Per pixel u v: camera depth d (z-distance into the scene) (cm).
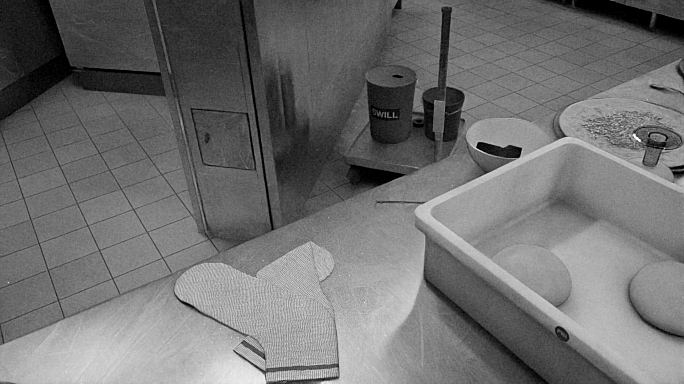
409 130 268.4
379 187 105.1
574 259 86.0
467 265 72.5
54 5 331.7
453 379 70.9
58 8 332.2
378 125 262.9
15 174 287.3
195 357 75.3
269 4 190.6
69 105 349.1
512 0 476.8
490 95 336.6
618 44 391.2
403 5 477.9
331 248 91.8
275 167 213.6
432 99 270.4
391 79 269.6
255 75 192.7
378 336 76.9
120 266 228.0
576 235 90.4
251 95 196.2
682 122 117.7
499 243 89.6
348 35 300.6
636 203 86.6
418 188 104.3
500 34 415.3
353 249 91.4
